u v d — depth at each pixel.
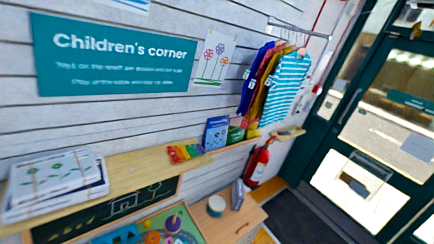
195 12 0.805
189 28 0.822
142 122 0.898
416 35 1.603
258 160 1.701
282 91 1.064
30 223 0.563
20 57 0.543
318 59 1.803
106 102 0.751
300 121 2.303
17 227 0.547
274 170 2.578
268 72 0.971
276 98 1.061
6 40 0.519
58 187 0.595
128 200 1.070
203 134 1.226
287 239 1.891
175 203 1.375
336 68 2.078
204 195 1.628
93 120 0.753
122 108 0.804
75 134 0.735
